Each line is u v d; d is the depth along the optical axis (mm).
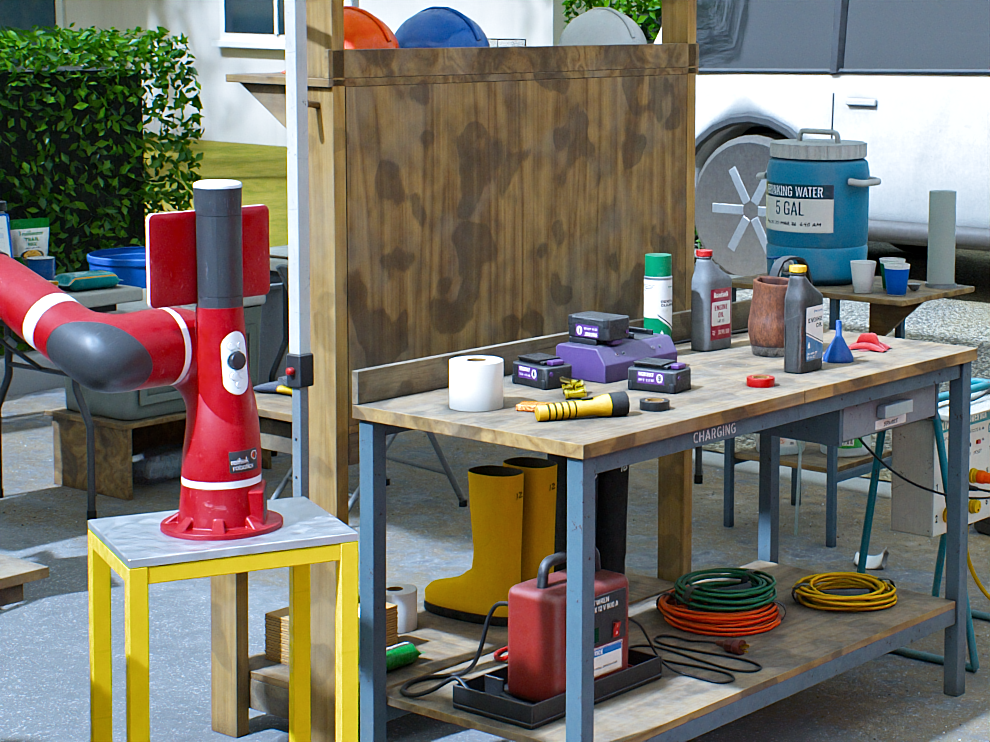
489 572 5362
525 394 4603
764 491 5645
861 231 6830
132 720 3653
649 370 4641
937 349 5241
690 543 5788
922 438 5584
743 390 4674
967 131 9724
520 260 5159
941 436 5530
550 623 4425
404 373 4571
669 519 5785
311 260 4726
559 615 4420
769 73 10348
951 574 5317
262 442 4931
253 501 3799
